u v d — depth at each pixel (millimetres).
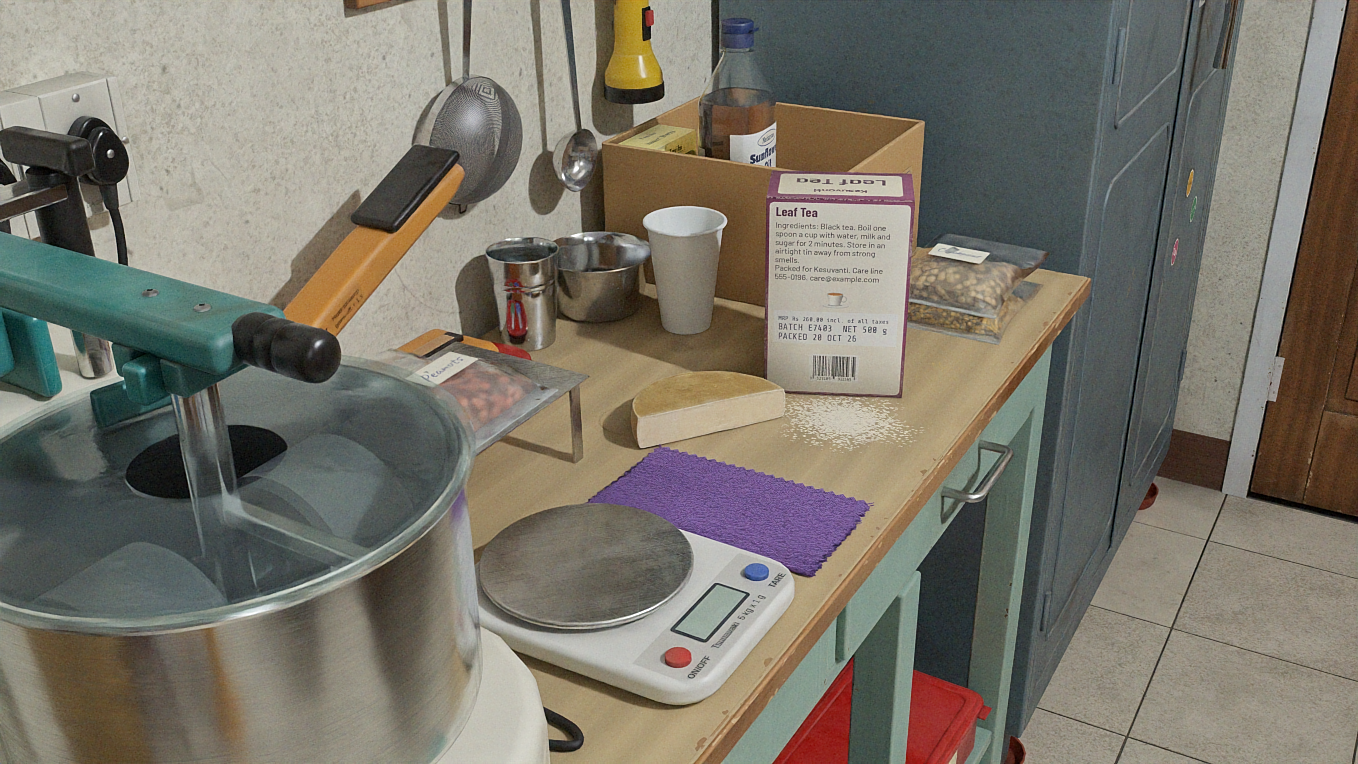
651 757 778
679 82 1573
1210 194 2251
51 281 574
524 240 1295
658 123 1479
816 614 903
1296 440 2456
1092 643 2144
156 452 690
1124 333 1820
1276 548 2378
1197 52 1849
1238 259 2367
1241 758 1899
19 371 688
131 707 509
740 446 1111
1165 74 1678
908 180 1147
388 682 556
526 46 1302
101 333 555
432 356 1105
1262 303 2368
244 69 1005
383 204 1034
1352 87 2171
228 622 497
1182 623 2187
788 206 1115
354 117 1118
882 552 993
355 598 528
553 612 854
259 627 506
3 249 610
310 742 539
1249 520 2463
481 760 643
